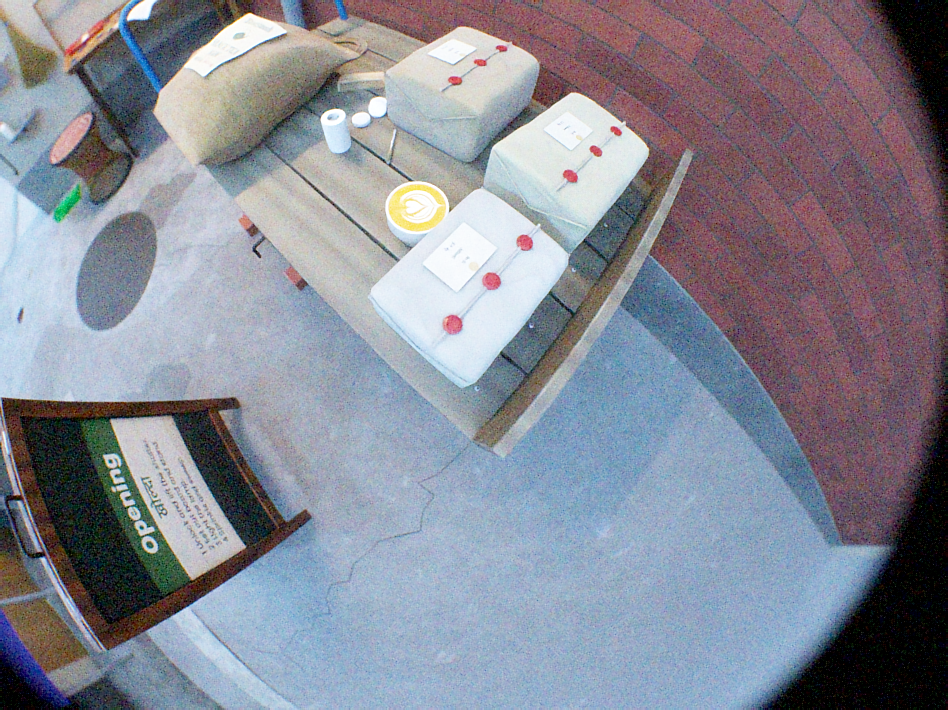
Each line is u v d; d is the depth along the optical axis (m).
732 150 0.452
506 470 0.932
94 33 0.839
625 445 0.919
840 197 0.258
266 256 1.193
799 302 0.463
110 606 0.223
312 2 1.034
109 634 0.173
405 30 0.895
